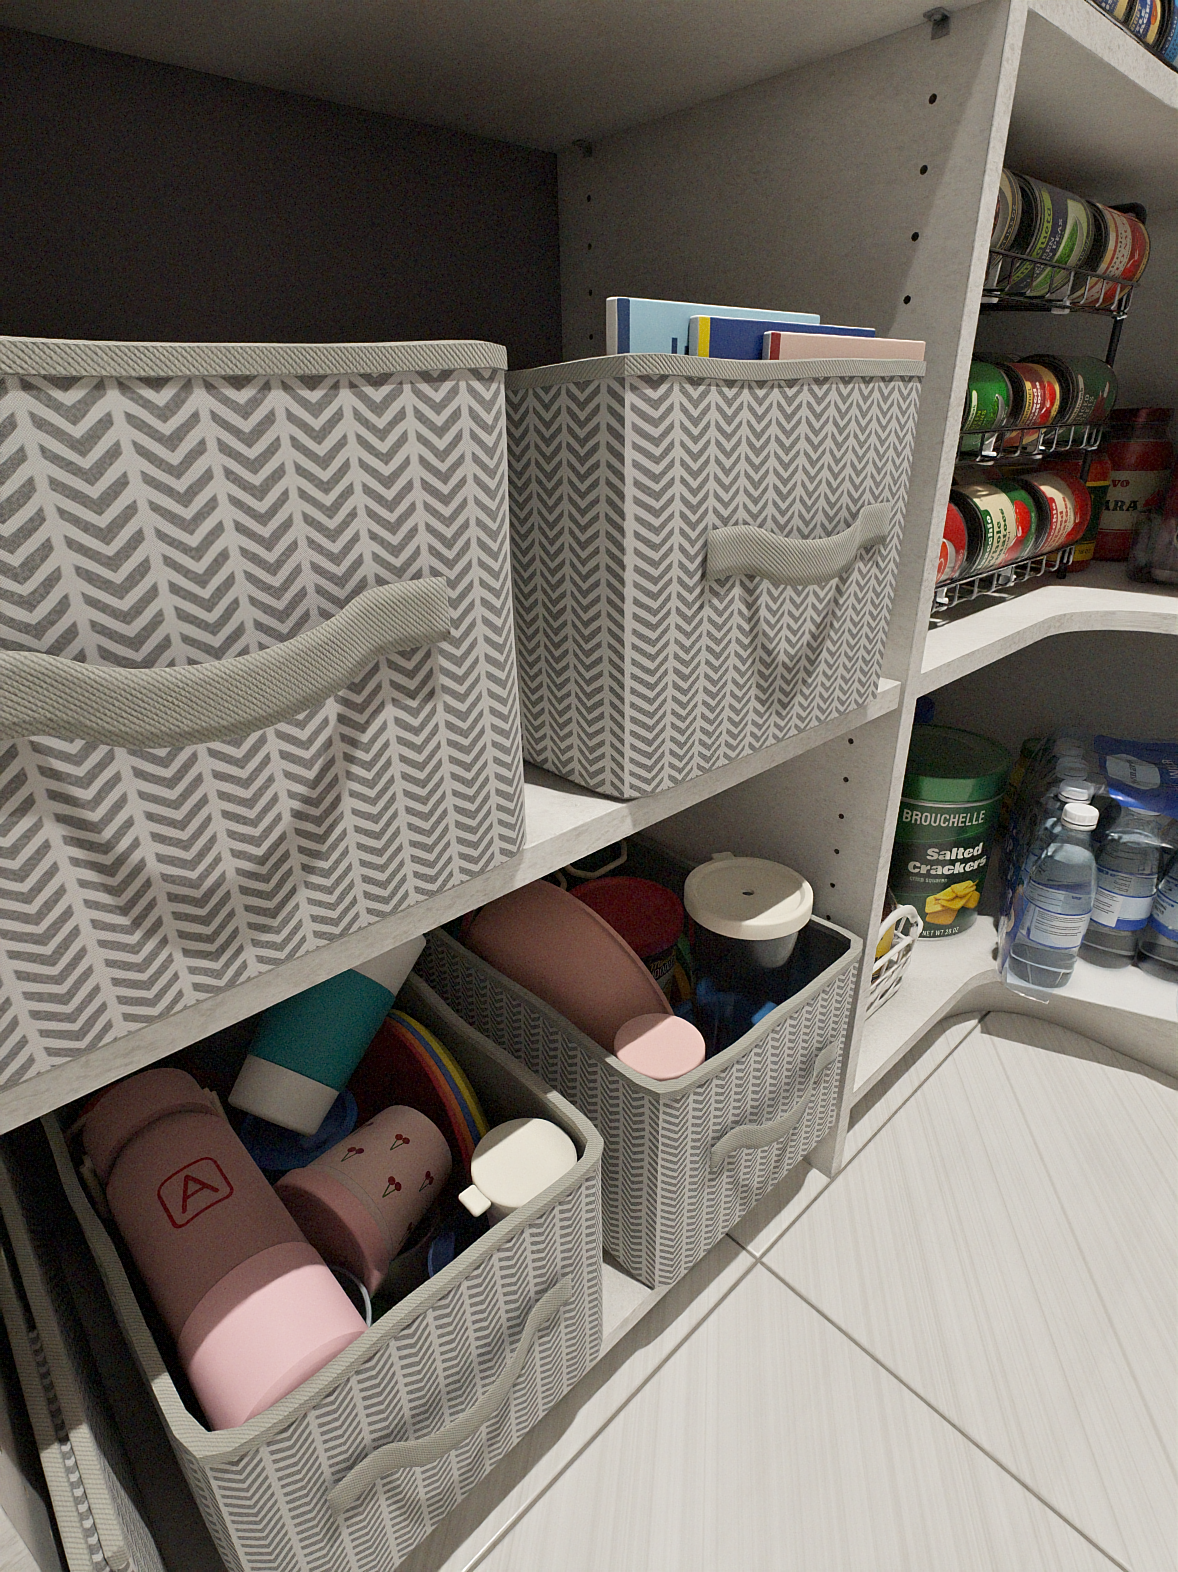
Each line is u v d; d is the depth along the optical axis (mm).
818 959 685
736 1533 534
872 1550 524
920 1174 779
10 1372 396
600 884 770
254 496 229
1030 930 864
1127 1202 747
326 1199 459
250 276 529
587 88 517
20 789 211
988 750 945
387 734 282
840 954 663
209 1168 440
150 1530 443
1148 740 1067
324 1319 377
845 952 656
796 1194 762
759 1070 573
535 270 666
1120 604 764
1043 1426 585
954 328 474
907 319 492
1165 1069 886
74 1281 607
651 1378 622
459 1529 539
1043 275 637
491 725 315
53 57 435
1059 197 608
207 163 495
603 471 338
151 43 441
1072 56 488
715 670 397
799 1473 563
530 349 685
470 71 487
